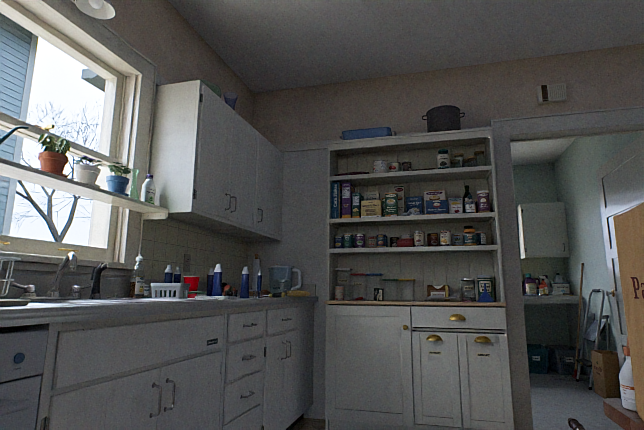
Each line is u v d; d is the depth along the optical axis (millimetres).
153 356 1404
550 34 2903
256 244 3511
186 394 1576
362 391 2776
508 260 2956
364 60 3243
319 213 3414
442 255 3087
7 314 912
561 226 5313
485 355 2621
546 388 4146
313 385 3174
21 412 959
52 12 1781
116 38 2112
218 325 1826
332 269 3110
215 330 1800
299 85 3643
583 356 4855
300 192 3492
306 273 3350
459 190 3140
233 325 1959
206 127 2349
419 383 2685
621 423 759
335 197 3141
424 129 3310
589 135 3090
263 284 3408
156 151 2315
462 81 3300
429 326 2732
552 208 5379
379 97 3461
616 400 843
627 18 2729
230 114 2639
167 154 2292
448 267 3060
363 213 3054
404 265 3146
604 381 3727
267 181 3183
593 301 4529
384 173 3035
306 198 3468
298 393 2840
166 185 2256
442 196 3038
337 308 2913
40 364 1005
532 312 5511
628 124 2913
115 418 1229
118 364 1250
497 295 2839
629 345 736
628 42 2991
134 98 2270
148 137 2319
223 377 1872
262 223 3056
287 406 2596
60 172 1628
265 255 3472
